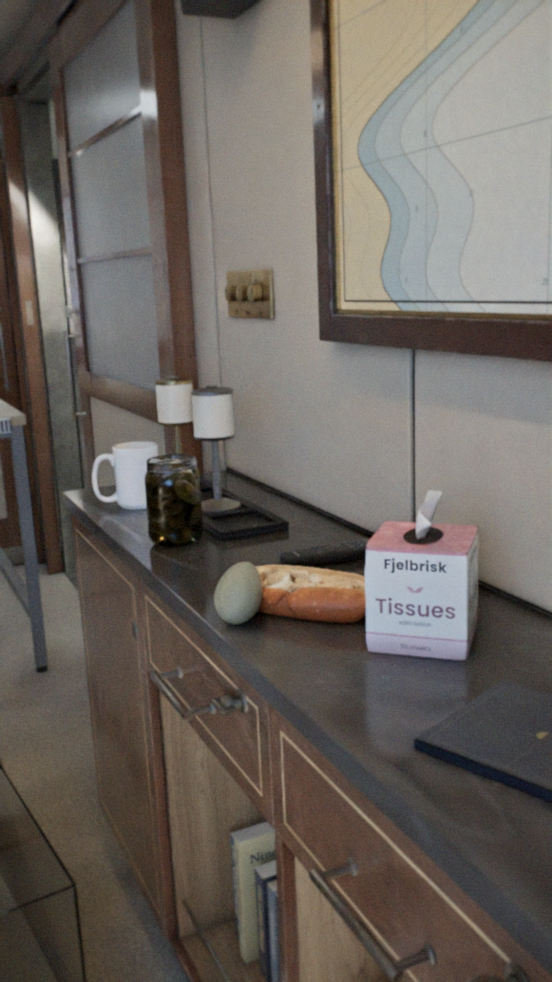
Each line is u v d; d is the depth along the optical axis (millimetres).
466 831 682
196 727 1260
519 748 778
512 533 1132
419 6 1130
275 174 1600
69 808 2231
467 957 689
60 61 2684
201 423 1573
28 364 3839
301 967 1079
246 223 1741
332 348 1494
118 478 1692
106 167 2443
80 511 1730
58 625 3445
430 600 975
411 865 749
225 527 1522
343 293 1399
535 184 986
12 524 4144
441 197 1141
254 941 1527
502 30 1000
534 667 957
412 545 986
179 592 1236
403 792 737
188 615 1184
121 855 2039
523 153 996
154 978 1674
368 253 1317
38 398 3884
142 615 1458
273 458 1773
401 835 758
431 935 735
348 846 857
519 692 880
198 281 2020
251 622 1116
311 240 1510
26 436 4082
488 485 1163
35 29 2824
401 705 885
